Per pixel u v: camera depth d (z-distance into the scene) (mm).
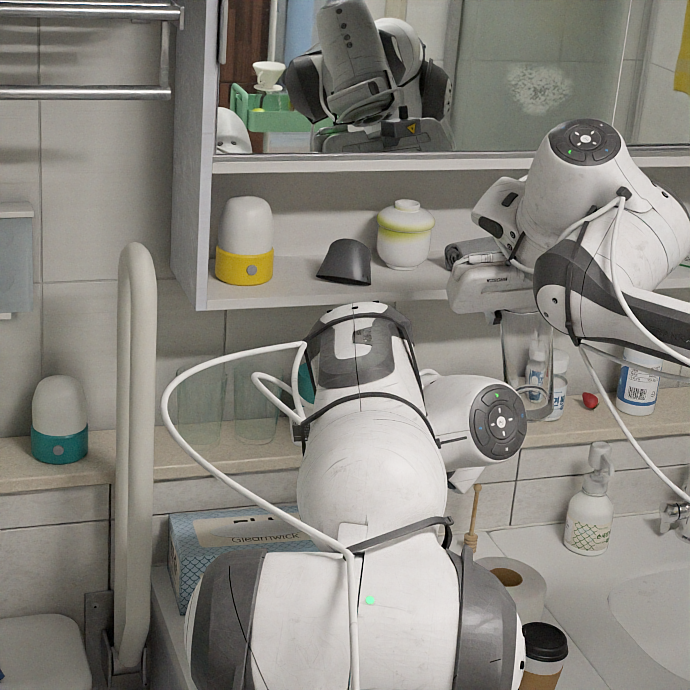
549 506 2054
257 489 1879
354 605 818
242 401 1944
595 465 1947
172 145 1766
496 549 1985
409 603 845
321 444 948
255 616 842
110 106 1721
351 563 850
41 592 1835
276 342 1925
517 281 1496
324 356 1112
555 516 2065
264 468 1856
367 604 842
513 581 1748
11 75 1667
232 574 858
